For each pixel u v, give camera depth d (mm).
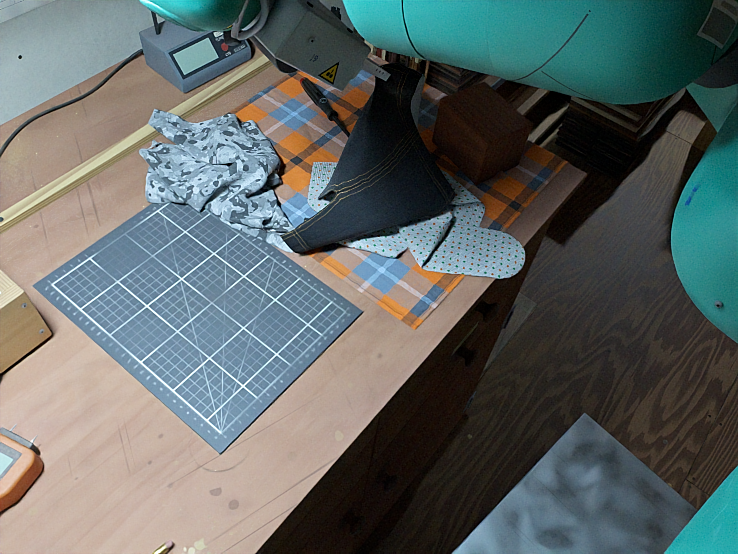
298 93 949
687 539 330
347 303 735
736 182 239
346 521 970
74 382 657
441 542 1458
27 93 884
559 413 1670
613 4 228
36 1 820
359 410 663
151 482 604
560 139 2228
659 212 2128
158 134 874
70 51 900
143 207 800
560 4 238
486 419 1644
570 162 2238
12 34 821
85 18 891
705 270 243
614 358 1781
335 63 538
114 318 700
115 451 619
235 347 691
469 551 681
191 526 584
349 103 945
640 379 1748
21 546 563
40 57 869
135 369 667
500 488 1542
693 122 2421
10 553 559
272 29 499
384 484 1008
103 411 641
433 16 274
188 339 692
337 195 730
